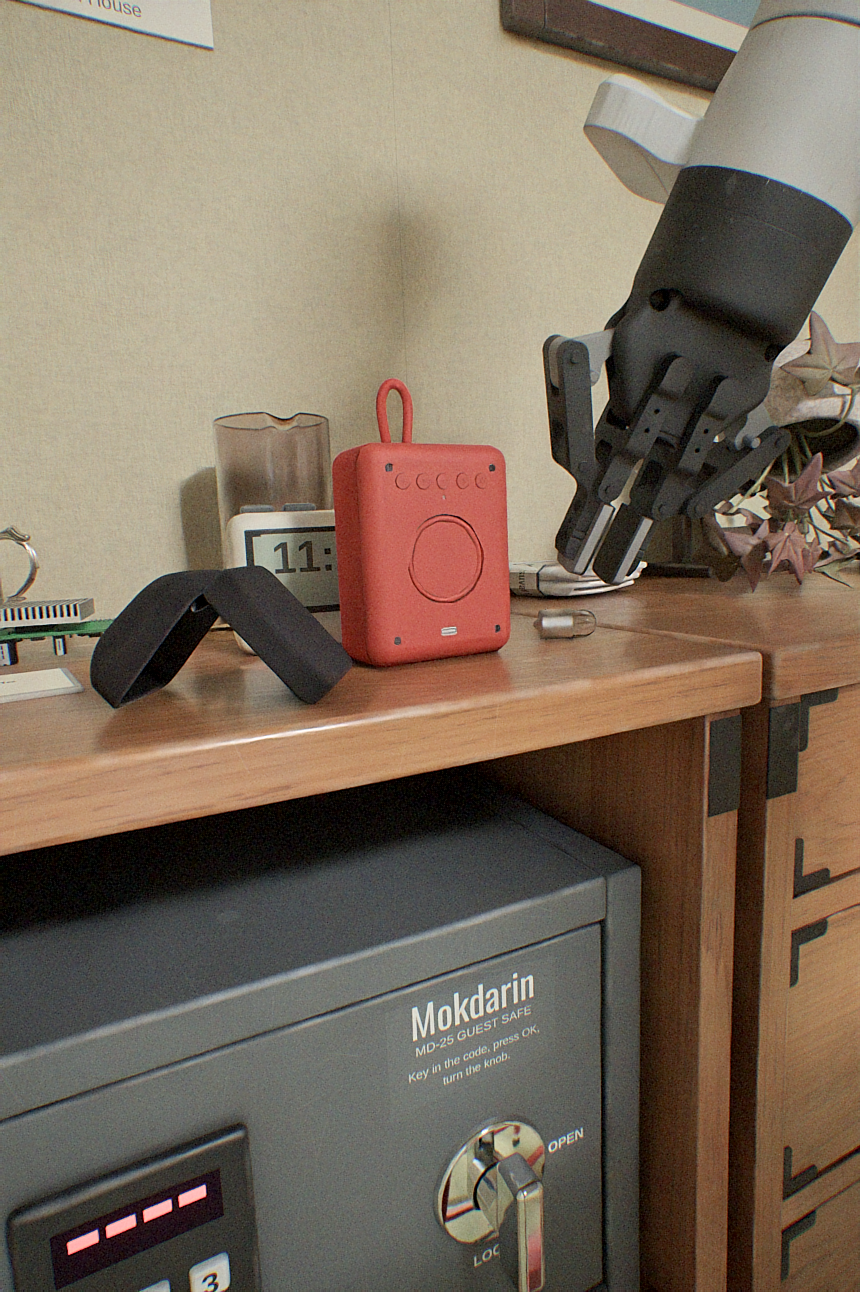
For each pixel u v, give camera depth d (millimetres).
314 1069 283
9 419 561
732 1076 380
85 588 598
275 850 383
